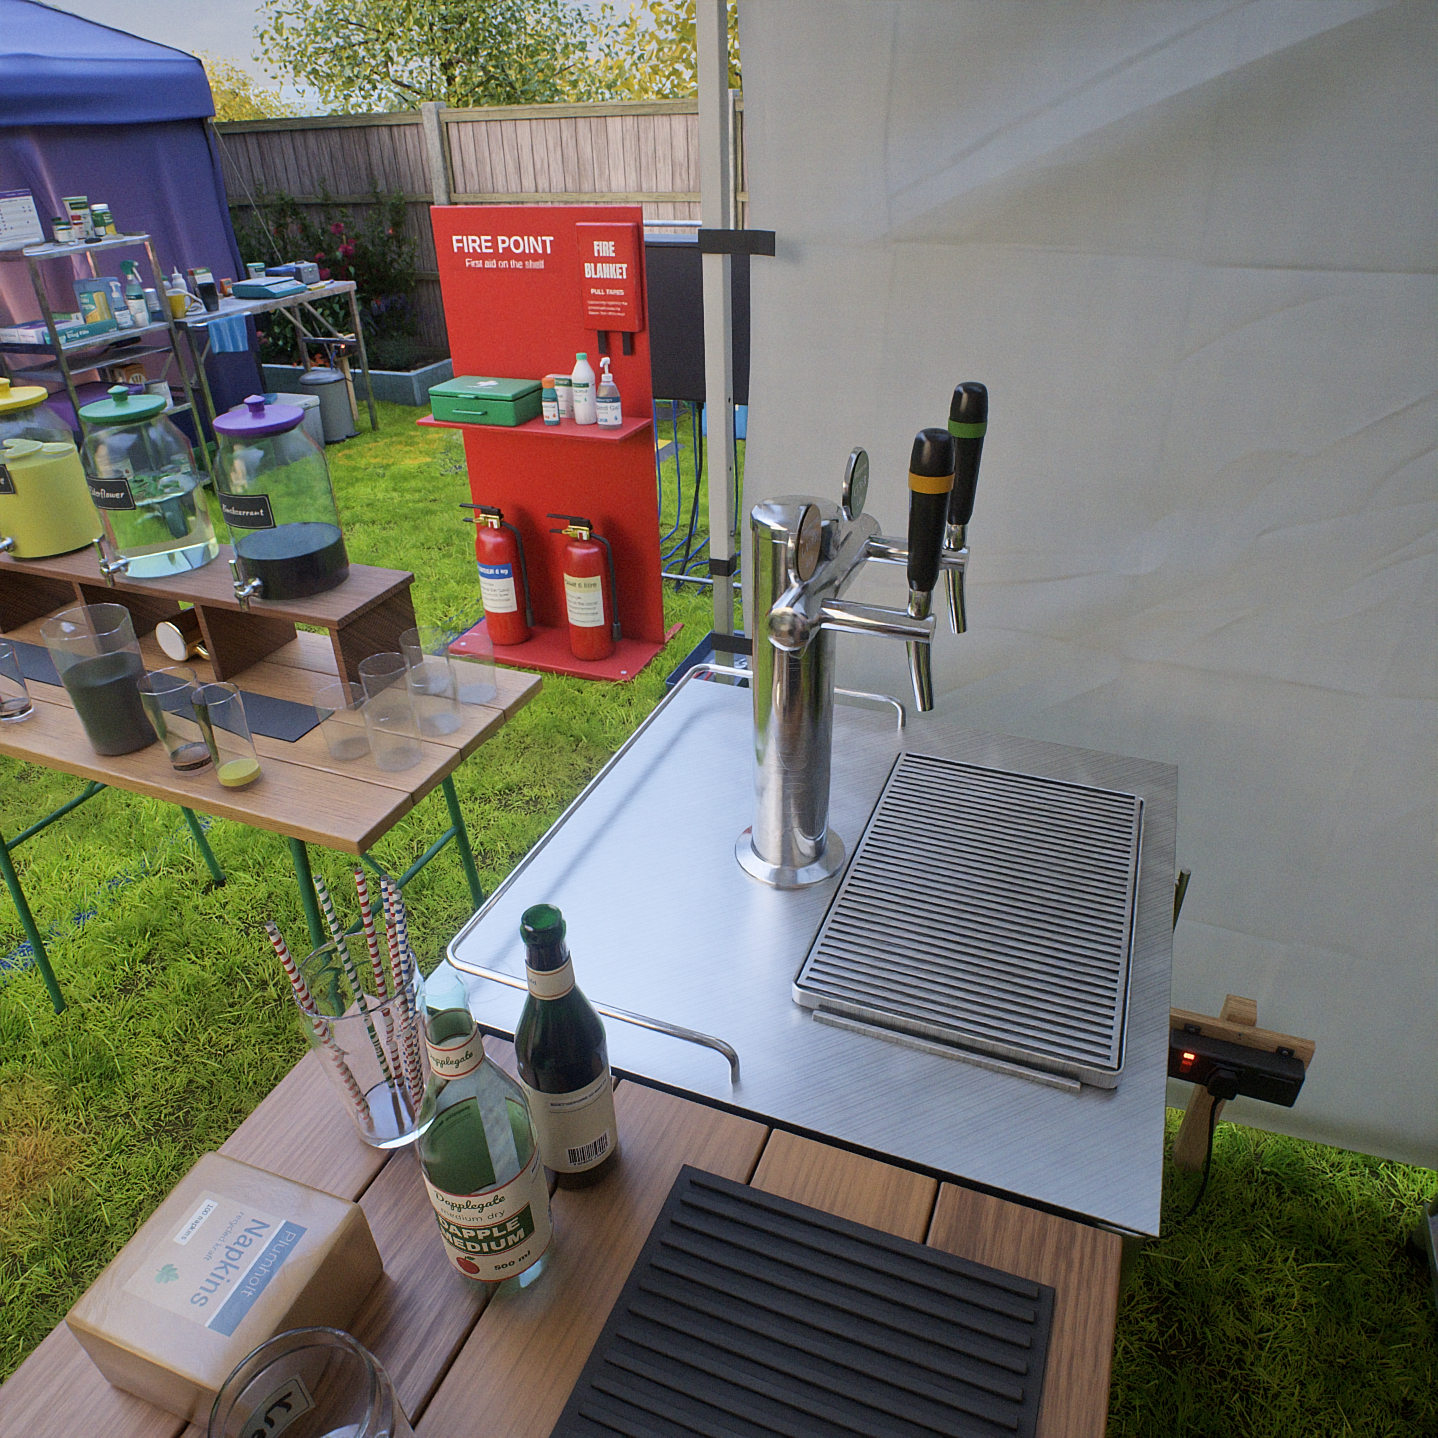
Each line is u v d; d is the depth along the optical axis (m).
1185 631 1.402
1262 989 1.621
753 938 0.950
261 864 2.537
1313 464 1.238
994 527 1.429
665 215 5.879
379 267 6.756
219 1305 0.565
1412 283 1.109
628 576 3.374
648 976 0.912
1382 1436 1.366
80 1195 1.744
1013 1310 0.620
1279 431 1.237
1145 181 1.165
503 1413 0.583
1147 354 1.251
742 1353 0.603
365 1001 0.738
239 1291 0.572
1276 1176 1.730
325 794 1.464
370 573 1.727
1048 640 1.491
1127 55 1.093
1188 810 1.523
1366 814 1.423
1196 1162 1.721
